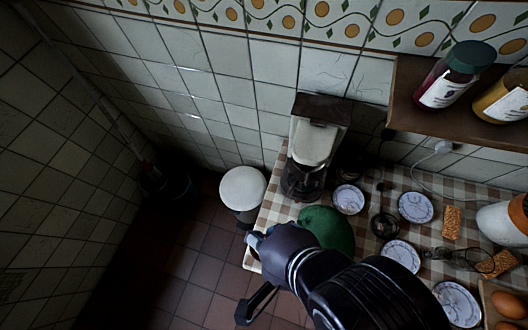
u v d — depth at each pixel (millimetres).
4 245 954
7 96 841
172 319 1377
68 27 793
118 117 1296
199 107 986
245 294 1407
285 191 833
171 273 1486
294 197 823
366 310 138
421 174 866
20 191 949
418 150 785
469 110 435
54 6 728
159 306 1410
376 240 778
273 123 919
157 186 1500
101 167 1273
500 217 701
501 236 712
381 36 489
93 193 1270
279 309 1360
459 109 438
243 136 1099
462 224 782
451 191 832
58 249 1166
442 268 731
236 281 1440
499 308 662
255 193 1226
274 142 1056
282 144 962
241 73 723
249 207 1211
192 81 837
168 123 1235
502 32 428
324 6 472
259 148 1160
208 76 784
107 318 1404
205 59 715
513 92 367
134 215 1647
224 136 1163
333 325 141
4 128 854
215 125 1088
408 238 774
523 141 402
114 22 700
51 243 1124
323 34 525
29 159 946
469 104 441
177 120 1167
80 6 690
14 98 858
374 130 764
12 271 1009
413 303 141
